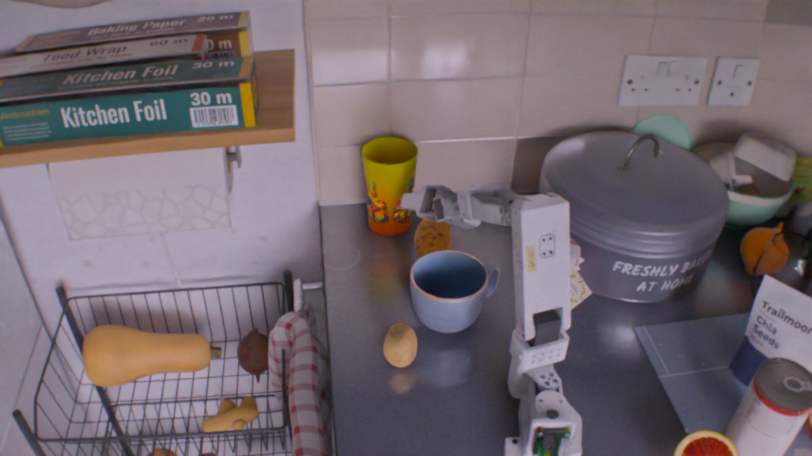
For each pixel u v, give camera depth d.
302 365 0.912
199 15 0.870
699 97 1.040
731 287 0.921
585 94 1.016
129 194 0.831
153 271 1.133
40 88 0.697
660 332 0.849
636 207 0.845
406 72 0.962
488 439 0.726
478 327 0.864
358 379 0.795
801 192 1.026
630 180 0.877
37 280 1.113
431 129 1.024
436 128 1.024
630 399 0.766
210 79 0.697
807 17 0.964
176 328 1.219
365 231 1.025
